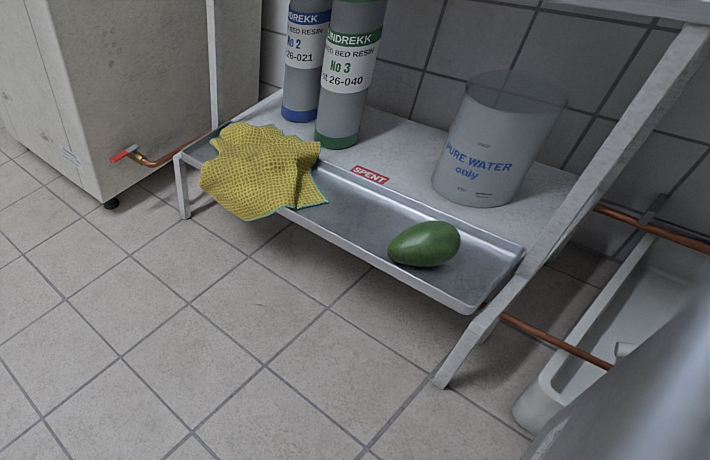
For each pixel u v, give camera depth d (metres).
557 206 0.772
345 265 0.992
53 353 0.953
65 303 1.039
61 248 1.163
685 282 0.808
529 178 0.825
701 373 0.106
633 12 0.450
